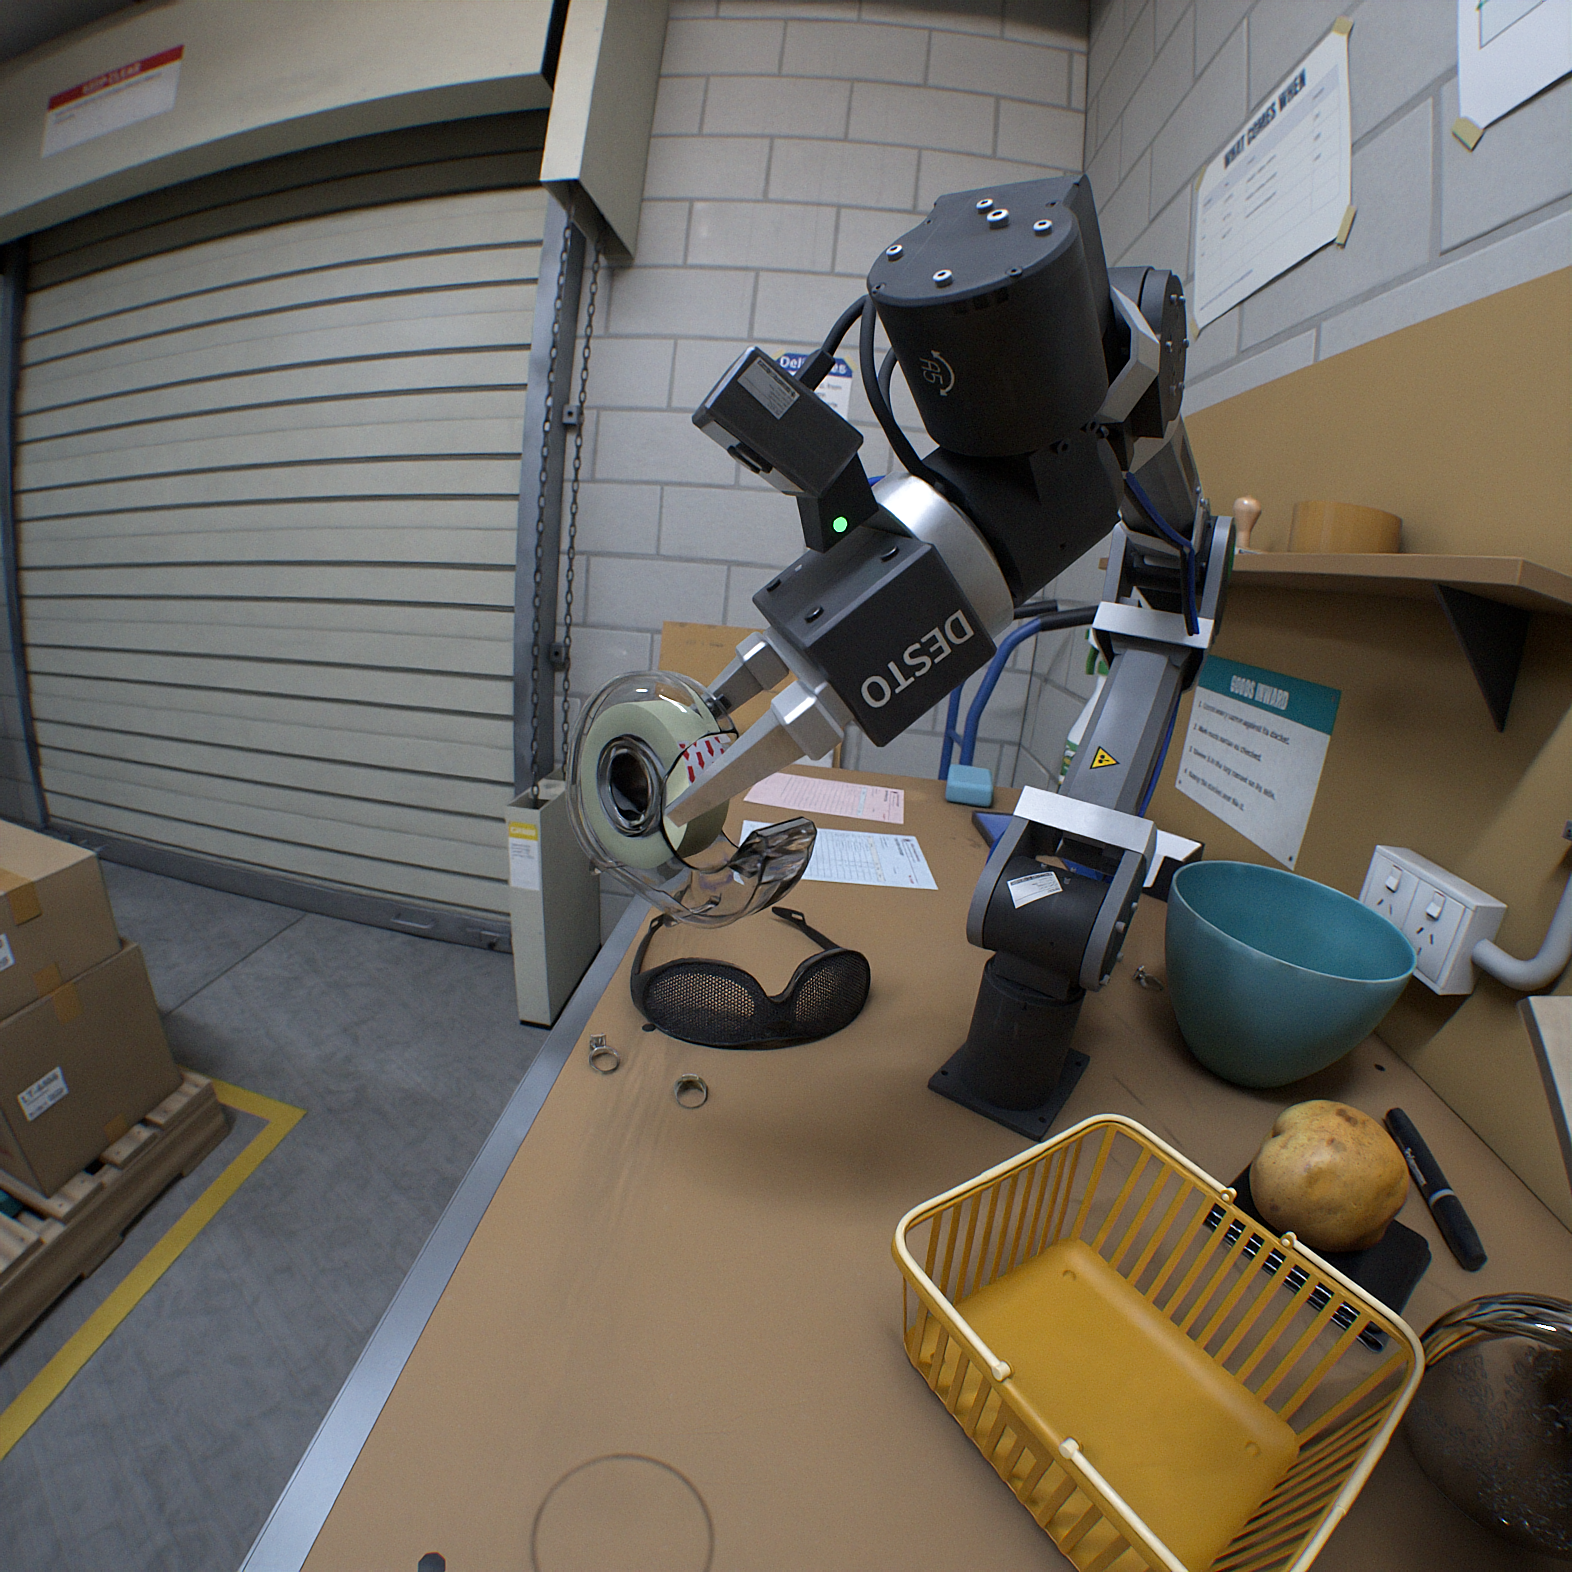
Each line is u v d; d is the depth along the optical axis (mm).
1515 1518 129
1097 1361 238
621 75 1227
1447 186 411
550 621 1860
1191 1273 244
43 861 856
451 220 1556
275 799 2013
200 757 1993
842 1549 168
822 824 869
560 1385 217
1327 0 499
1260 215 723
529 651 1812
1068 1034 387
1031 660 1855
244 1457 626
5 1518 422
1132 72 1101
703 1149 356
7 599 1862
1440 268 442
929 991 531
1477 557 319
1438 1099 394
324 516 1786
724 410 175
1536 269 341
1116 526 461
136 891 1981
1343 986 341
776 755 200
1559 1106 86
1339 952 456
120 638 1906
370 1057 1520
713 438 209
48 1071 800
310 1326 854
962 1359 197
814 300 1629
